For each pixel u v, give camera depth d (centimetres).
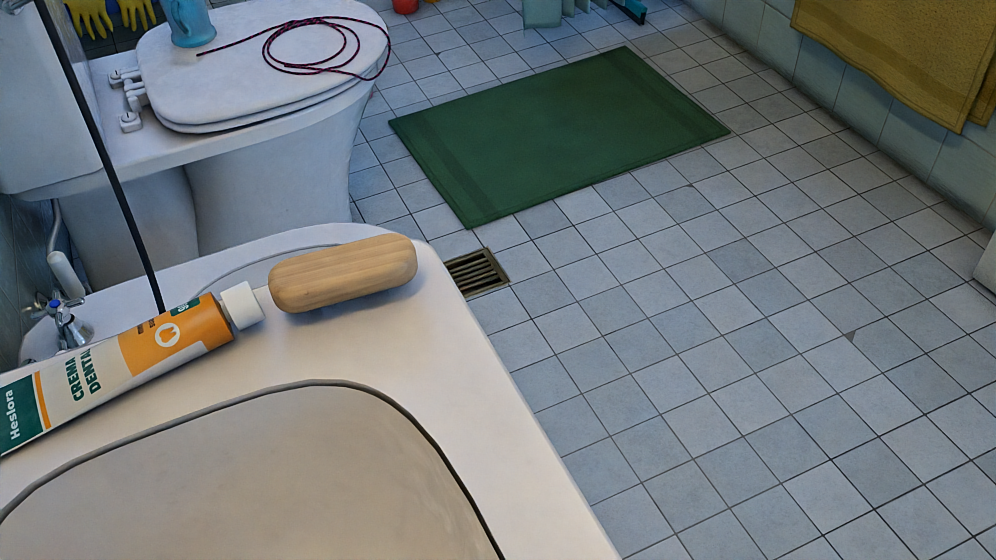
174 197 160.2
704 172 191.5
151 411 47.0
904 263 168.7
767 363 152.6
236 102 139.4
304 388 48.3
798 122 203.2
